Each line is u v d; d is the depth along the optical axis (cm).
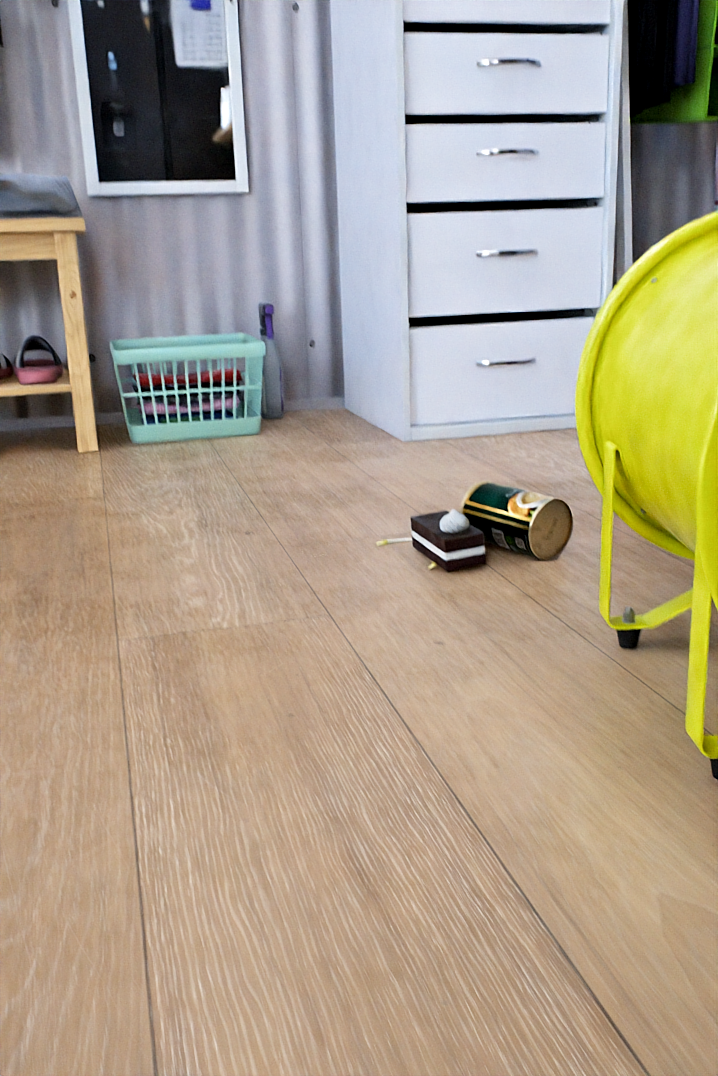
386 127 201.5
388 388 218.5
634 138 263.0
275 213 246.9
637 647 100.8
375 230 216.1
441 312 208.1
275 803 74.7
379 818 72.2
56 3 224.3
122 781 78.6
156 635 108.6
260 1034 52.8
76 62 224.9
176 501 167.4
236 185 239.6
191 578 127.3
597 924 60.3
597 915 61.1
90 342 244.2
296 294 251.5
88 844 70.4
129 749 83.7
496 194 204.7
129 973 57.6
